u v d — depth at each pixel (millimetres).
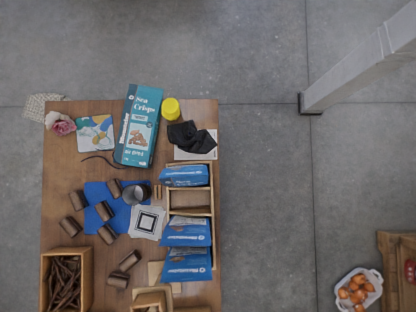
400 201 2035
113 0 2154
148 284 1310
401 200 2036
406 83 2098
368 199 2037
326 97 1681
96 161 1353
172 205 1322
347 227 2023
